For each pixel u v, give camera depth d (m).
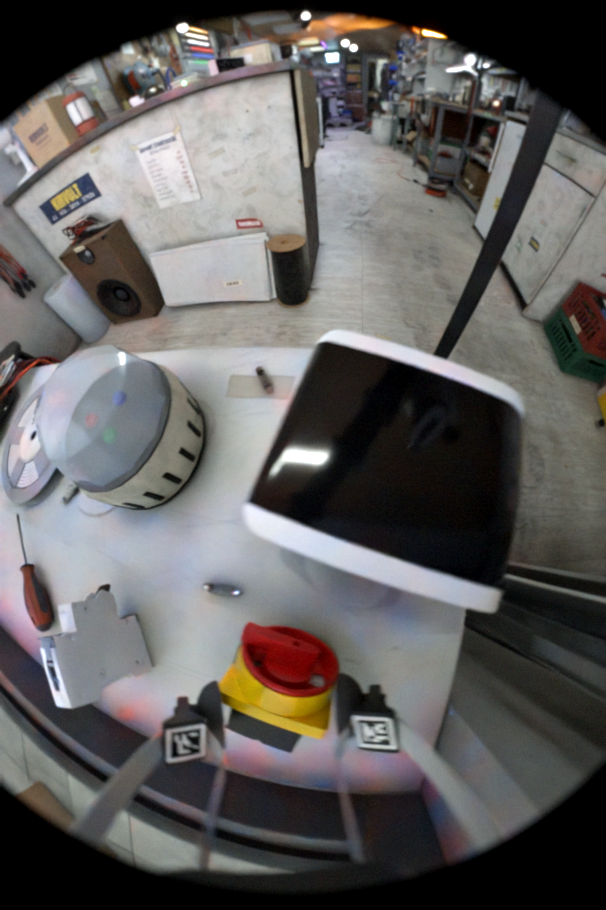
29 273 0.814
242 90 0.353
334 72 2.914
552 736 0.061
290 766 0.123
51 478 0.233
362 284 1.125
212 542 0.193
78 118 0.317
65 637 0.104
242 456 0.214
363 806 0.092
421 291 1.077
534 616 0.132
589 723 0.055
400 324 1.011
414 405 0.085
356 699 0.098
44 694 0.125
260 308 1.133
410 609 0.159
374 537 0.073
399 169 1.895
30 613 0.159
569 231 0.504
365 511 0.076
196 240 0.934
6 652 0.143
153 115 0.393
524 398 0.832
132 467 0.152
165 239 0.919
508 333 0.946
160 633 0.171
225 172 0.637
